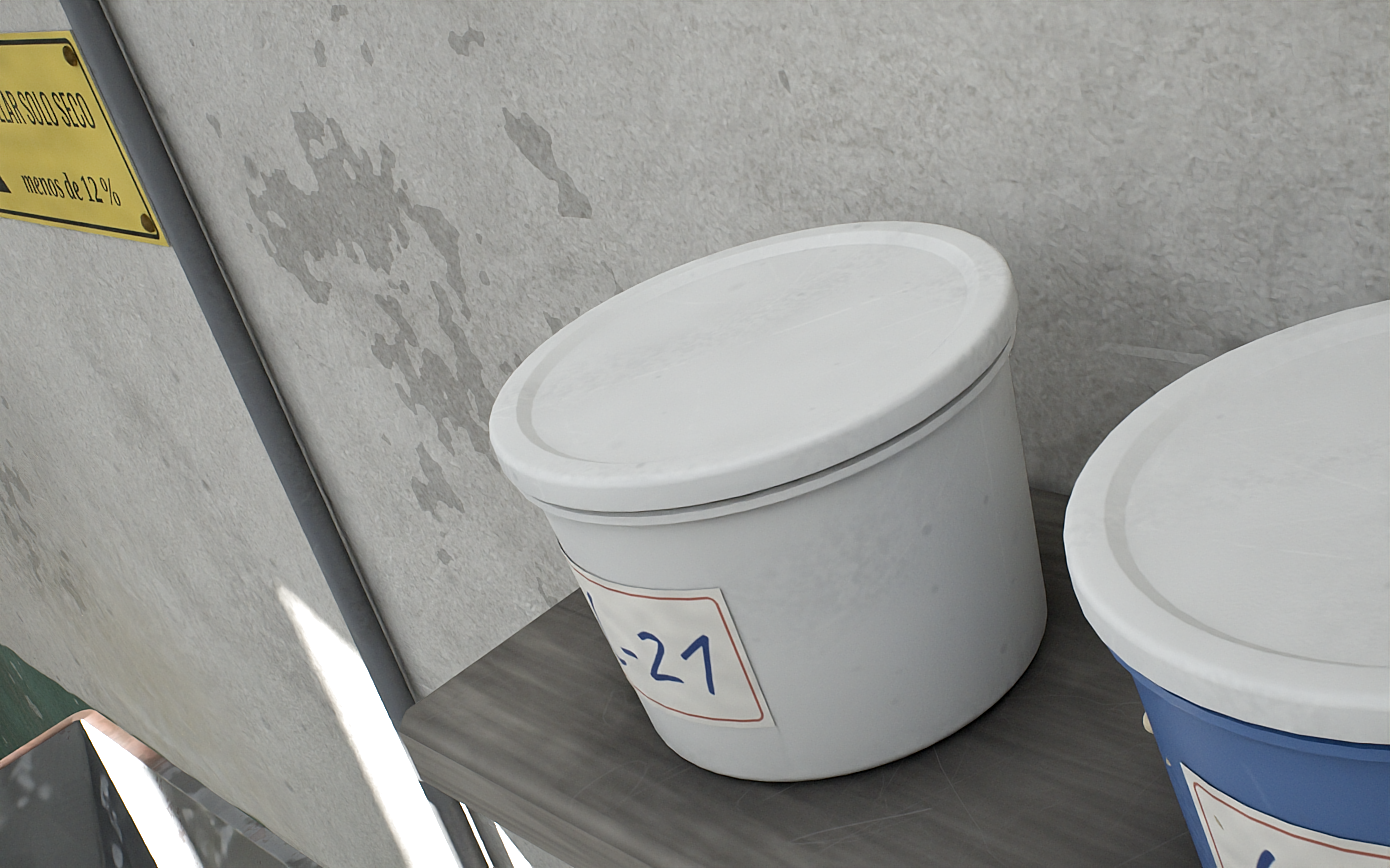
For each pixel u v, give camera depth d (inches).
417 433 31.47
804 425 14.50
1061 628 17.19
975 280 16.02
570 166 23.61
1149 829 14.45
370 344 31.05
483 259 26.59
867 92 18.75
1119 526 11.93
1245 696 10.12
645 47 21.15
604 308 18.14
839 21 18.53
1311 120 14.98
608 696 18.56
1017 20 16.77
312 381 33.81
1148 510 12.03
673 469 14.53
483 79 24.11
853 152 19.38
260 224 31.94
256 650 45.40
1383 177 14.75
